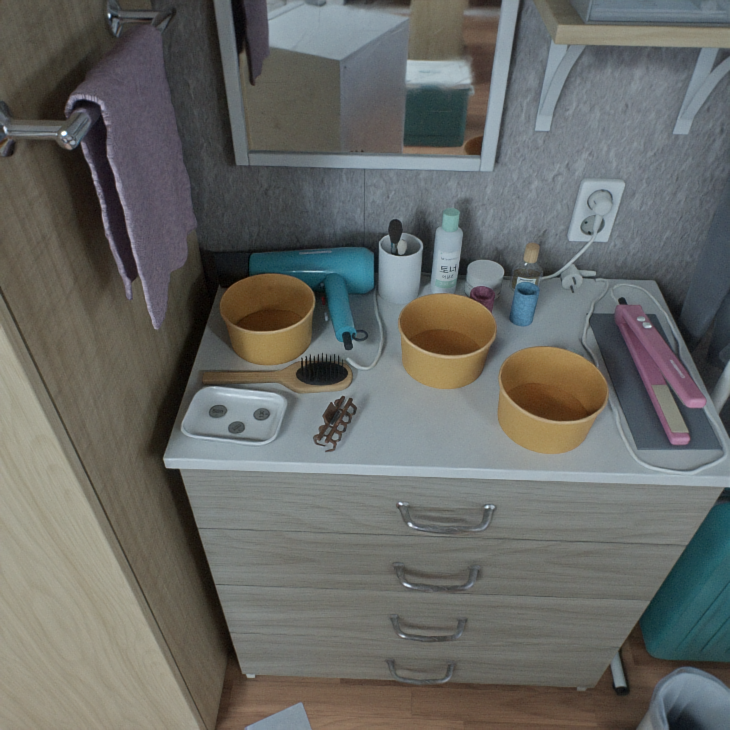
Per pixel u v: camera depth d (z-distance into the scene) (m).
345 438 0.935
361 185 1.125
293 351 1.037
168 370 1.047
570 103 1.017
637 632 1.604
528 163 1.087
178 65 0.997
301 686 1.505
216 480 0.956
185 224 0.856
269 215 1.172
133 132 0.666
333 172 1.110
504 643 1.302
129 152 0.645
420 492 0.959
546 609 1.196
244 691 1.496
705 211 1.137
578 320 1.129
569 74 0.987
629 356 1.060
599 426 0.956
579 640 1.279
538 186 1.115
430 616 1.231
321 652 1.359
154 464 0.994
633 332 1.049
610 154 1.072
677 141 1.053
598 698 1.493
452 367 0.969
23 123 0.558
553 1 0.831
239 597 1.204
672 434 0.924
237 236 1.205
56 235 0.674
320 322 1.118
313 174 1.114
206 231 1.199
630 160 1.077
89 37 0.735
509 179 1.108
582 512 0.980
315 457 0.910
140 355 0.922
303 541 1.063
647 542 1.031
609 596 1.155
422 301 1.050
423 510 0.991
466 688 1.506
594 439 0.938
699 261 1.144
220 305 1.025
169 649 1.103
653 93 1.002
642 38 0.772
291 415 0.966
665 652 1.490
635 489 0.937
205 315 1.258
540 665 1.367
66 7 0.681
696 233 1.168
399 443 0.929
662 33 0.767
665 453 0.921
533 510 0.981
